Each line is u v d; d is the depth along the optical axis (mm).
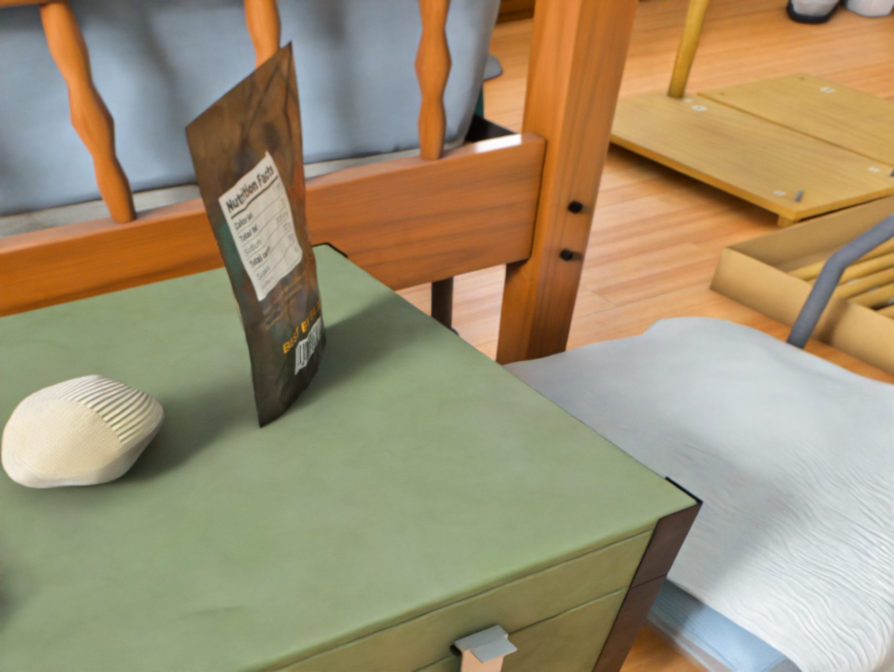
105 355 558
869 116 1622
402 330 576
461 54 767
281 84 422
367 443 495
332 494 465
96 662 389
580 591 485
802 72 1789
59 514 456
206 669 386
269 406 499
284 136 433
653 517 452
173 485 471
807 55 1954
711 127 1555
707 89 1810
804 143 1503
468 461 484
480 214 847
